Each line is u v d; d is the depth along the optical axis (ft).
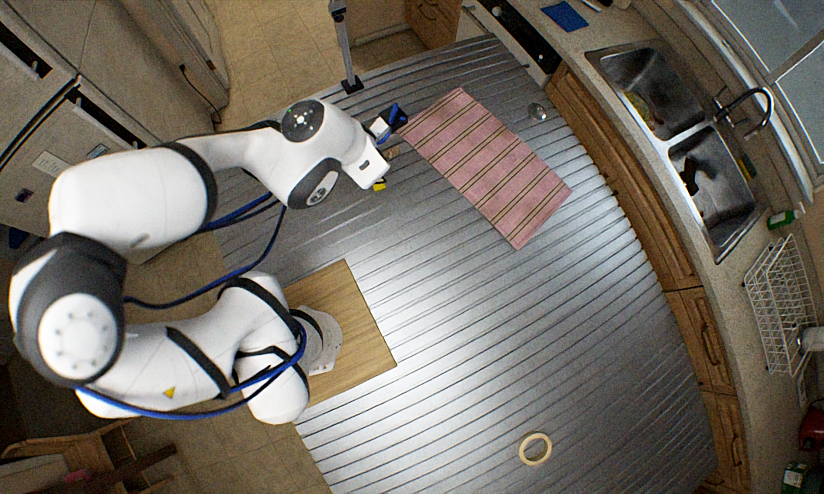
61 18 1.527
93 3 2.094
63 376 0.509
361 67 6.342
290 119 1.398
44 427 4.603
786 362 2.258
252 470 4.782
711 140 2.960
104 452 3.520
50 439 2.601
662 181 2.659
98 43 2.226
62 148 2.273
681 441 2.511
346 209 3.012
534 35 3.239
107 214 0.724
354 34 6.157
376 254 2.924
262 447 4.879
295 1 6.867
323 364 2.414
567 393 2.689
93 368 0.586
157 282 5.421
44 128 1.914
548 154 3.105
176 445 4.807
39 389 4.806
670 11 2.773
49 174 2.361
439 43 5.569
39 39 1.257
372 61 6.377
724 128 2.841
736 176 2.803
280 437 4.927
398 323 2.777
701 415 2.554
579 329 2.767
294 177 1.528
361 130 1.725
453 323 2.779
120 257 0.748
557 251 2.908
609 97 2.838
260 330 1.473
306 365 1.711
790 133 2.102
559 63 3.309
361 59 6.391
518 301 2.817
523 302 2.816
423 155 3.068
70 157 2.446
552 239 2.930
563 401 2.638
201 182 1.022
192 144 1.127
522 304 2.812
